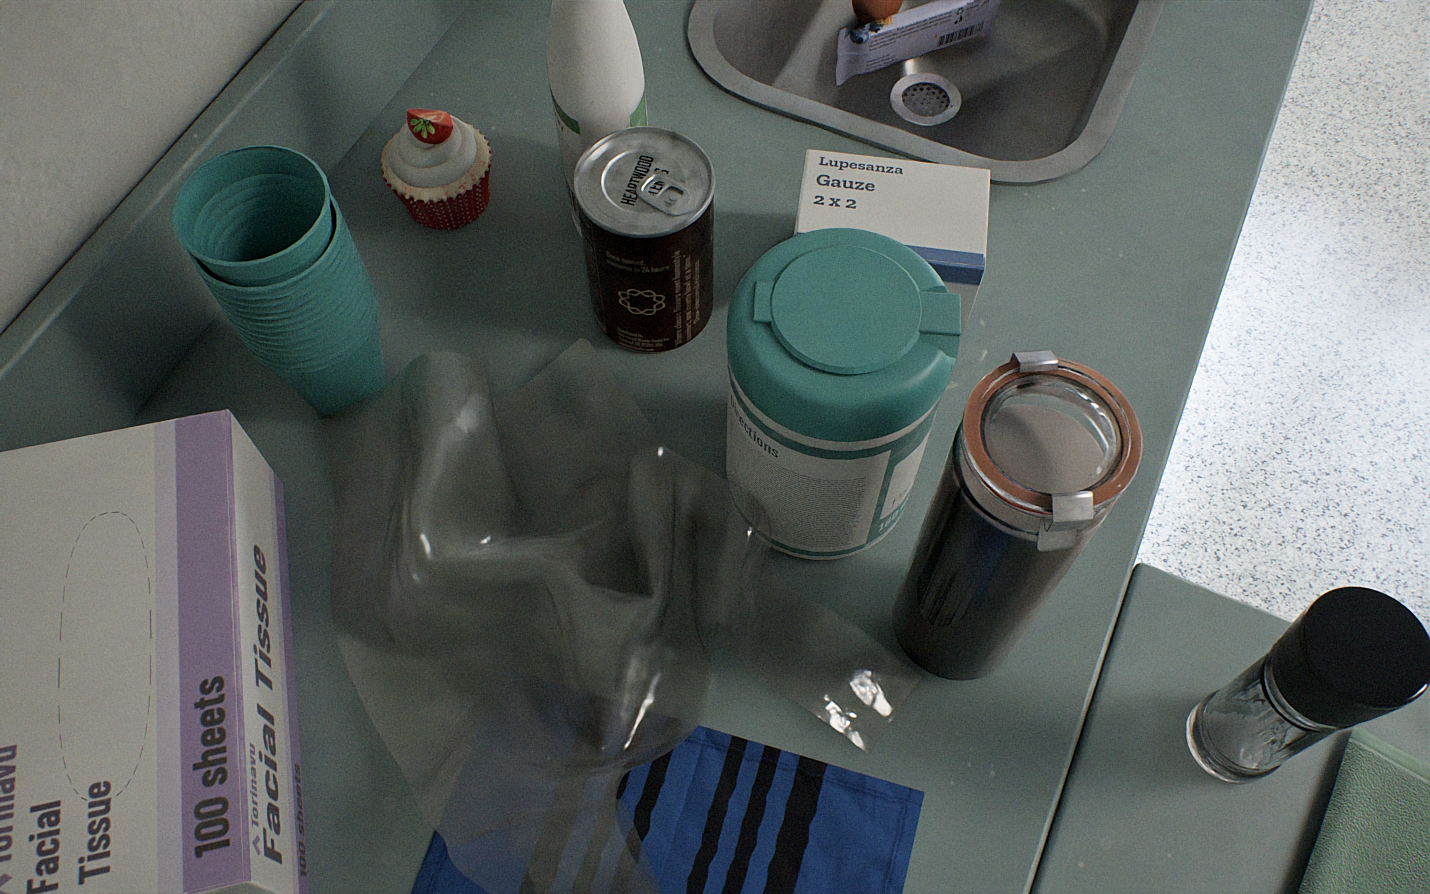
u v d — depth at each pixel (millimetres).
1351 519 1610
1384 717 606
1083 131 790
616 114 639
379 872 568
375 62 773
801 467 551
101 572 550
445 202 720
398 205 764
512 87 814
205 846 492
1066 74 1016
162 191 641
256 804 514
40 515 564
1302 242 1835
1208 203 766
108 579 548
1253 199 1876
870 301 520
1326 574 1571
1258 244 1833
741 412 554
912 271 534
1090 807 584
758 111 804
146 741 512
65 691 523
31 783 504
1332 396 1703
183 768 507
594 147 638
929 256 663
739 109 804
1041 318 723
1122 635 626
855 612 632
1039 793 587
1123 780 590
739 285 537
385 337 715
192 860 489
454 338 715
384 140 790
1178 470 1645
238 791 502
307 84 718
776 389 509
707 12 843
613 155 636
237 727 516
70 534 559
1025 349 712
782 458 552
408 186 719
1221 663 619
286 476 670
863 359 506
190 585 547
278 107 701
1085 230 755
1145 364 707
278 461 675
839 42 965
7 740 512
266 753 541
